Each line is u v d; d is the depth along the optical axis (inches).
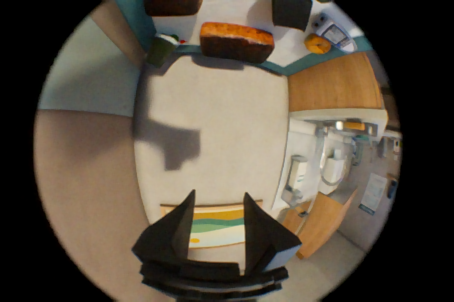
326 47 4.83
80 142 4.75
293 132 21.21
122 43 6.39
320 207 25.84
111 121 9.48
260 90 18.70
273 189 22.86
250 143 19.88
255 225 2.93
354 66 3.94
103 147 8.32
